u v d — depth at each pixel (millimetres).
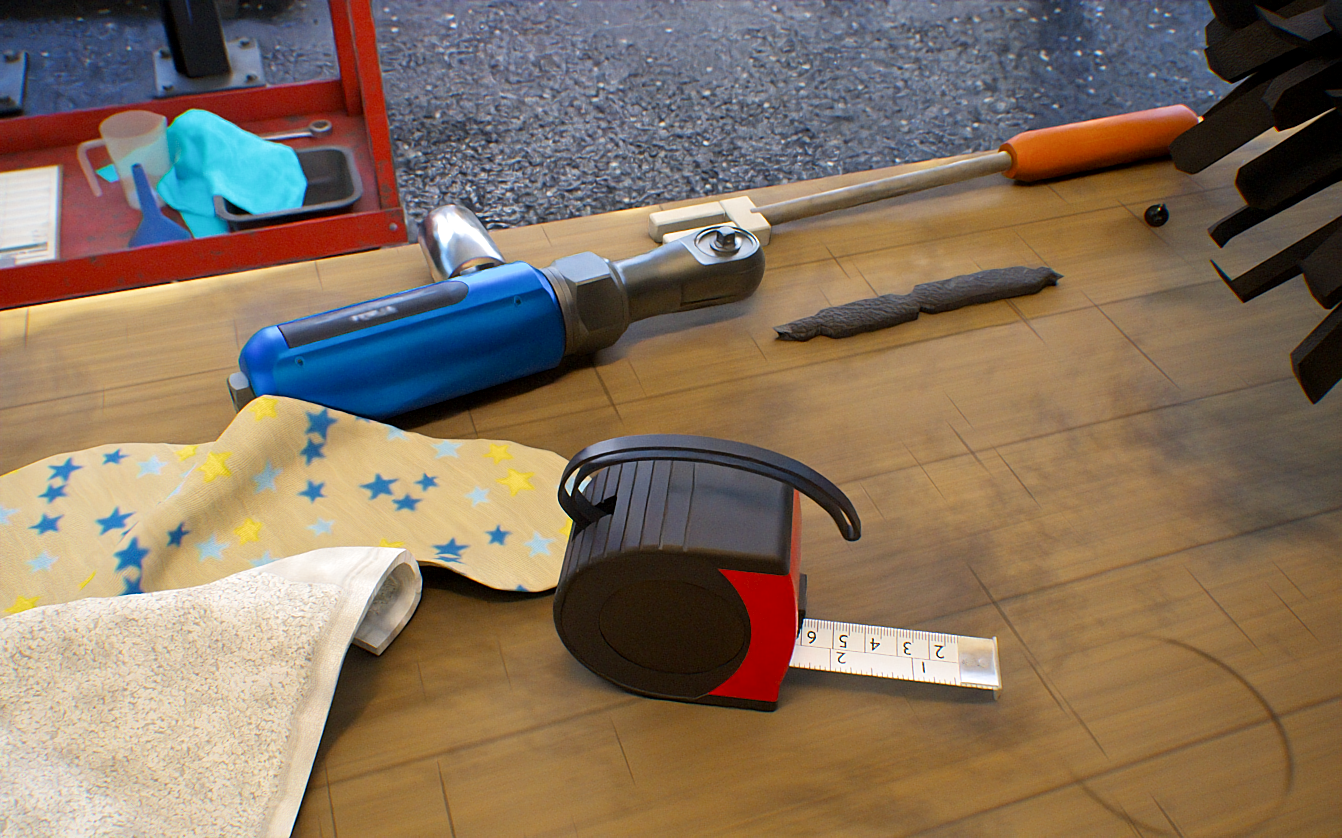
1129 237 568
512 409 466
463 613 392
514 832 336
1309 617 401
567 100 2537
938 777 353
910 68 2692
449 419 461
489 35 2756
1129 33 2860
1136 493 442
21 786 303
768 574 324
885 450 455
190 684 338
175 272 1762
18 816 295
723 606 337
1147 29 2880
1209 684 380
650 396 474
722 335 504
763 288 530
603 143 2408
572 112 2499
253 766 337
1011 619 397
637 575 332
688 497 336
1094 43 2814
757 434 460
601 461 330
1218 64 446
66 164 1992
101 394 466
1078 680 380
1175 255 558
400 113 2475
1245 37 438
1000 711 370
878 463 450
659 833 337
